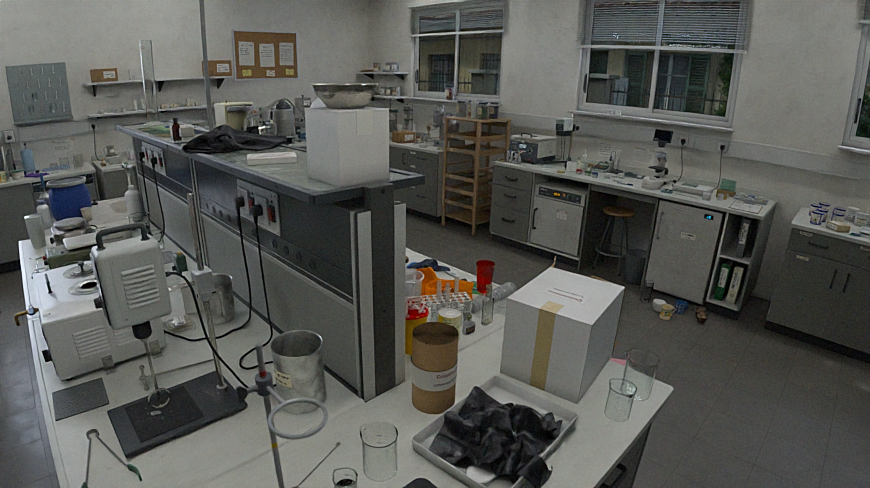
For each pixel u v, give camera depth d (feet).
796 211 11.804
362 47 23.073
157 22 16.387
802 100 11.080
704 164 13.422
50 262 6.590
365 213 3.669
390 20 21.708
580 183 15.639
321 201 3.473
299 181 3.905
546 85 16.719
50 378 4.224
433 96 21.058
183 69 17.567
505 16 17.232
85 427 3.644
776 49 11.237
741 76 12.080
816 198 11.351
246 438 3.708
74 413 3.767
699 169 13.564
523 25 16.783
